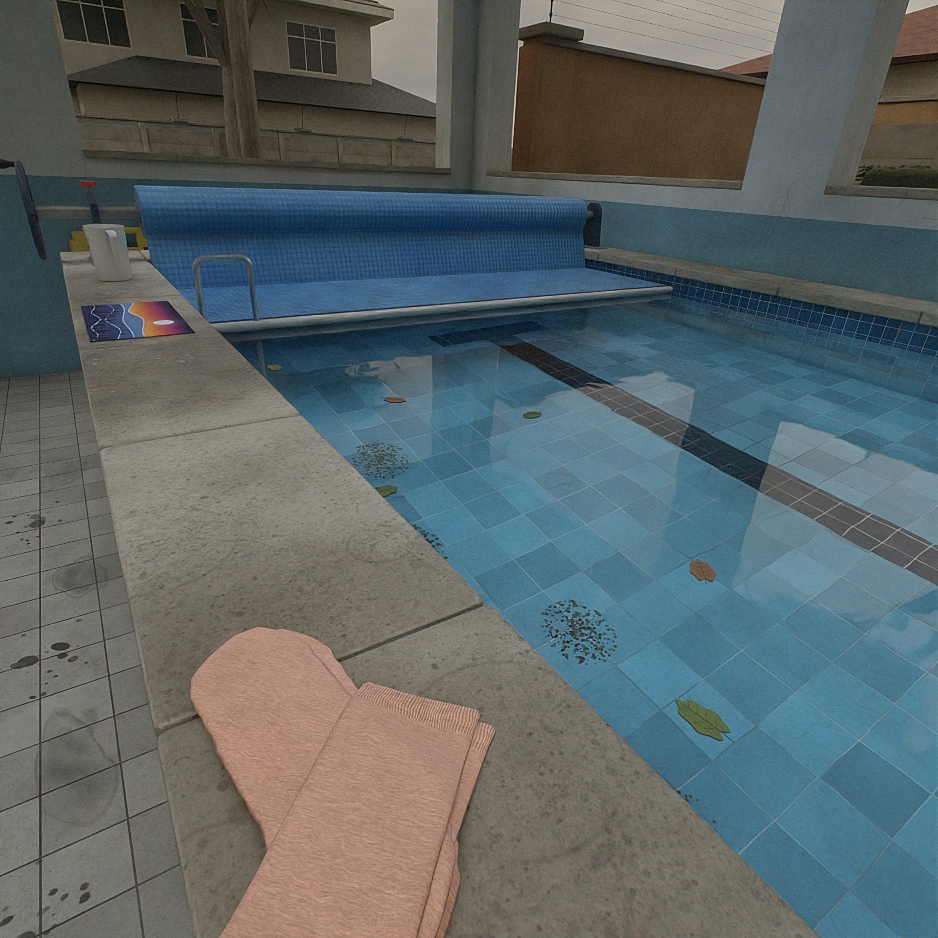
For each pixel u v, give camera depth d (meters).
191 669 0.476
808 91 2.503
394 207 2.717
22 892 1.085
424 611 0.551
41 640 1.647
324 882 0.312
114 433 0.873
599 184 3.558
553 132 4.735
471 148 4.519
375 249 2.748
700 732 0.597
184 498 0.716
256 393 1.050
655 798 0.394
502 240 3.107
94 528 2.151
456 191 4.594
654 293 2.908
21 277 3.377
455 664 0.493
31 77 3.070
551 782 0.401
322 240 2.615
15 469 2.523
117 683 1.524
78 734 1.386
